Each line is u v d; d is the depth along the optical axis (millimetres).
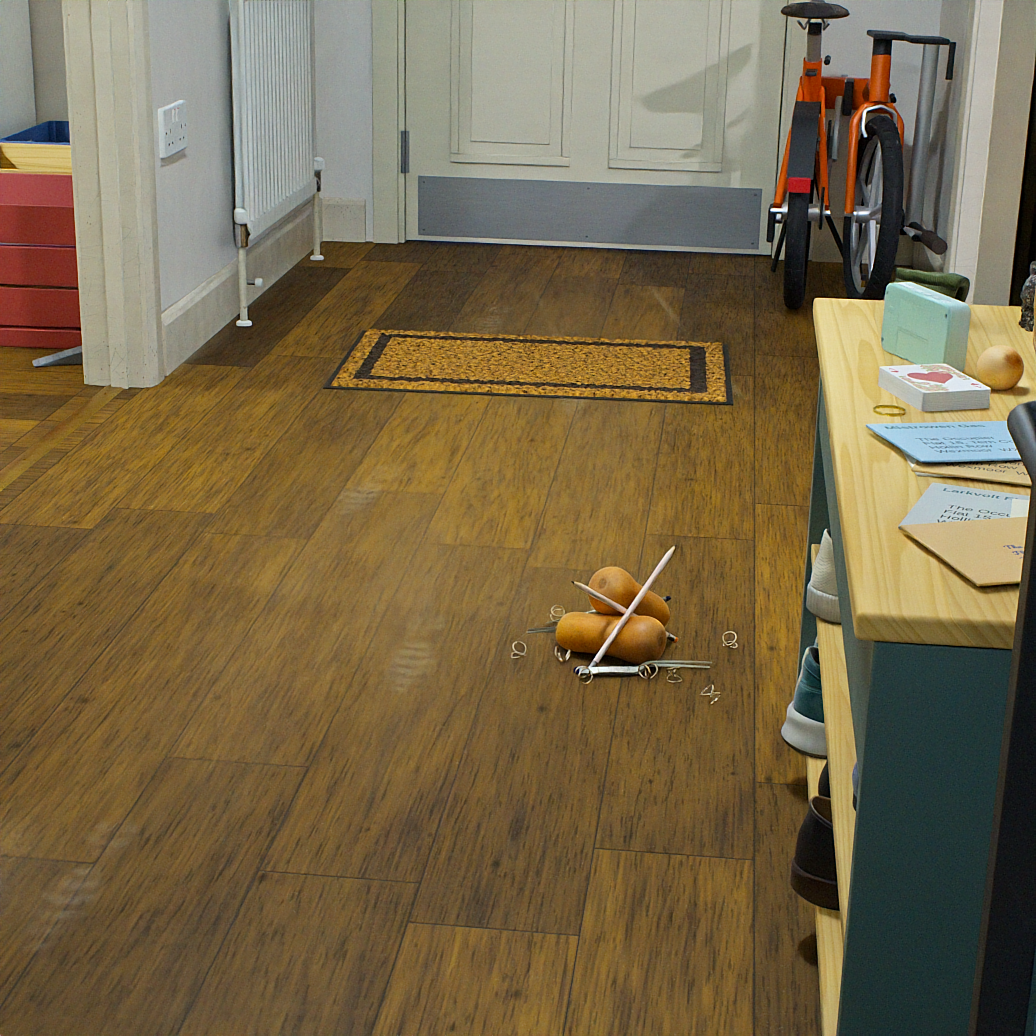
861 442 1506
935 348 1708
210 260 3735
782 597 2458
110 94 3177
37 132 4536
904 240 4511
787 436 3151
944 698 1178
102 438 3061
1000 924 833
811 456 3047
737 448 3081
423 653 2261
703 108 4476
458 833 1845
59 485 2831
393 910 1708
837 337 1840
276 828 1847
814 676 1890
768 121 4472
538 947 1655
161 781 1936
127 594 2421
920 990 1247
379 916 1698
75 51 3171
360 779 1949
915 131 3970
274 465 2945
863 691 1250
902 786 1201
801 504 2817
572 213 4596
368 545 2611
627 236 4599
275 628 2325
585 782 1953
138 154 3223
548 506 2785
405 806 1896
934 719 1183
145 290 3302
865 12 4366
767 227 4179
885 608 1170
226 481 2865
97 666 2206
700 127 4491
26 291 3571
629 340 3725
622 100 4495
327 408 3254
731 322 3926
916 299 1733
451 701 2134
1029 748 804
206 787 1926
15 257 3551
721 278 4341
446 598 2430
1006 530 1292
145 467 2922
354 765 1979
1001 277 2116
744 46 4422
